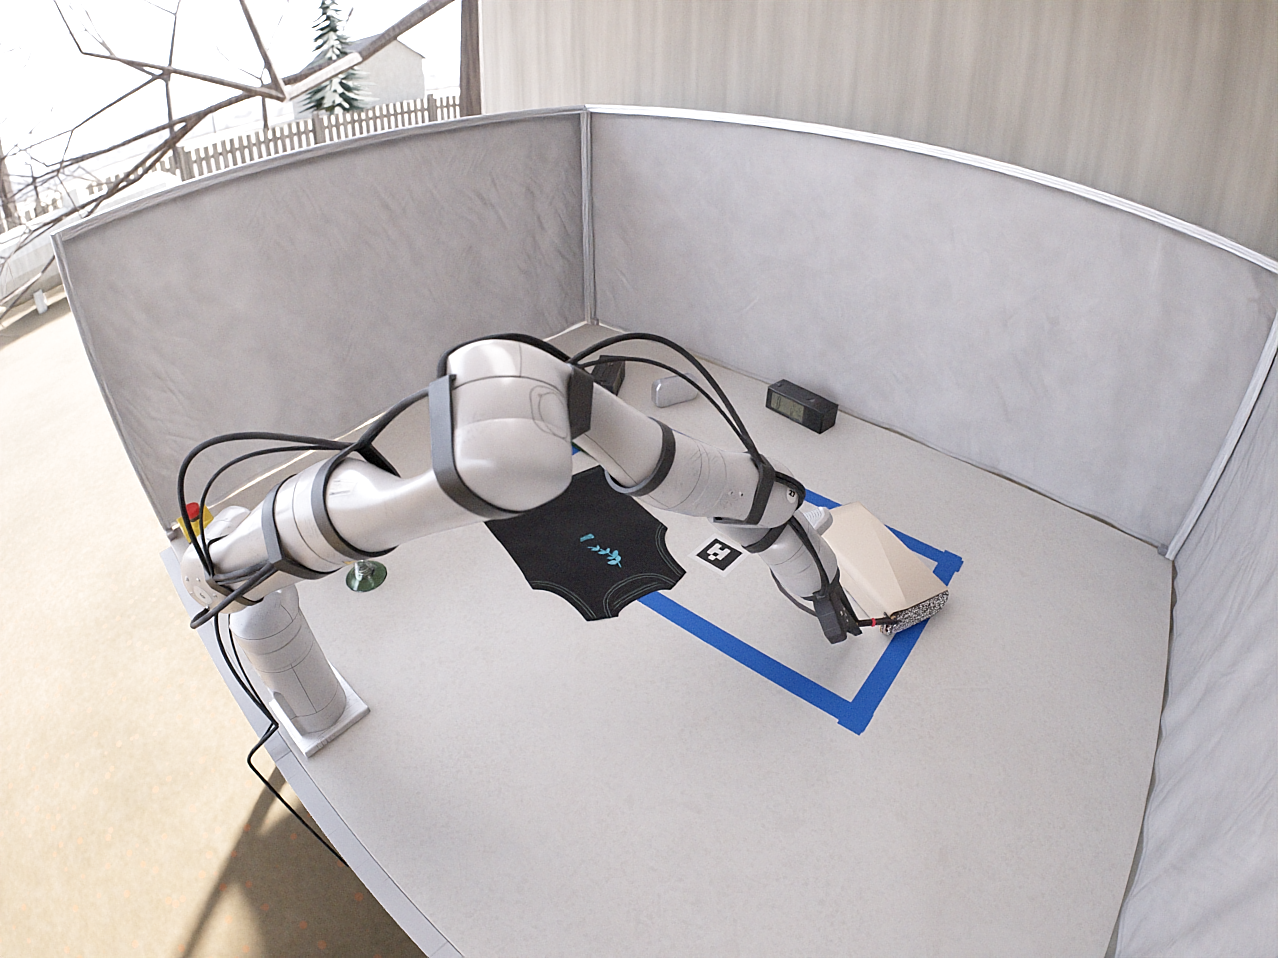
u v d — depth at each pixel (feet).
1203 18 2.114
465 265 4.729
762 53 4.102
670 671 2.841
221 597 1.790
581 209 5.467
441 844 2.100
